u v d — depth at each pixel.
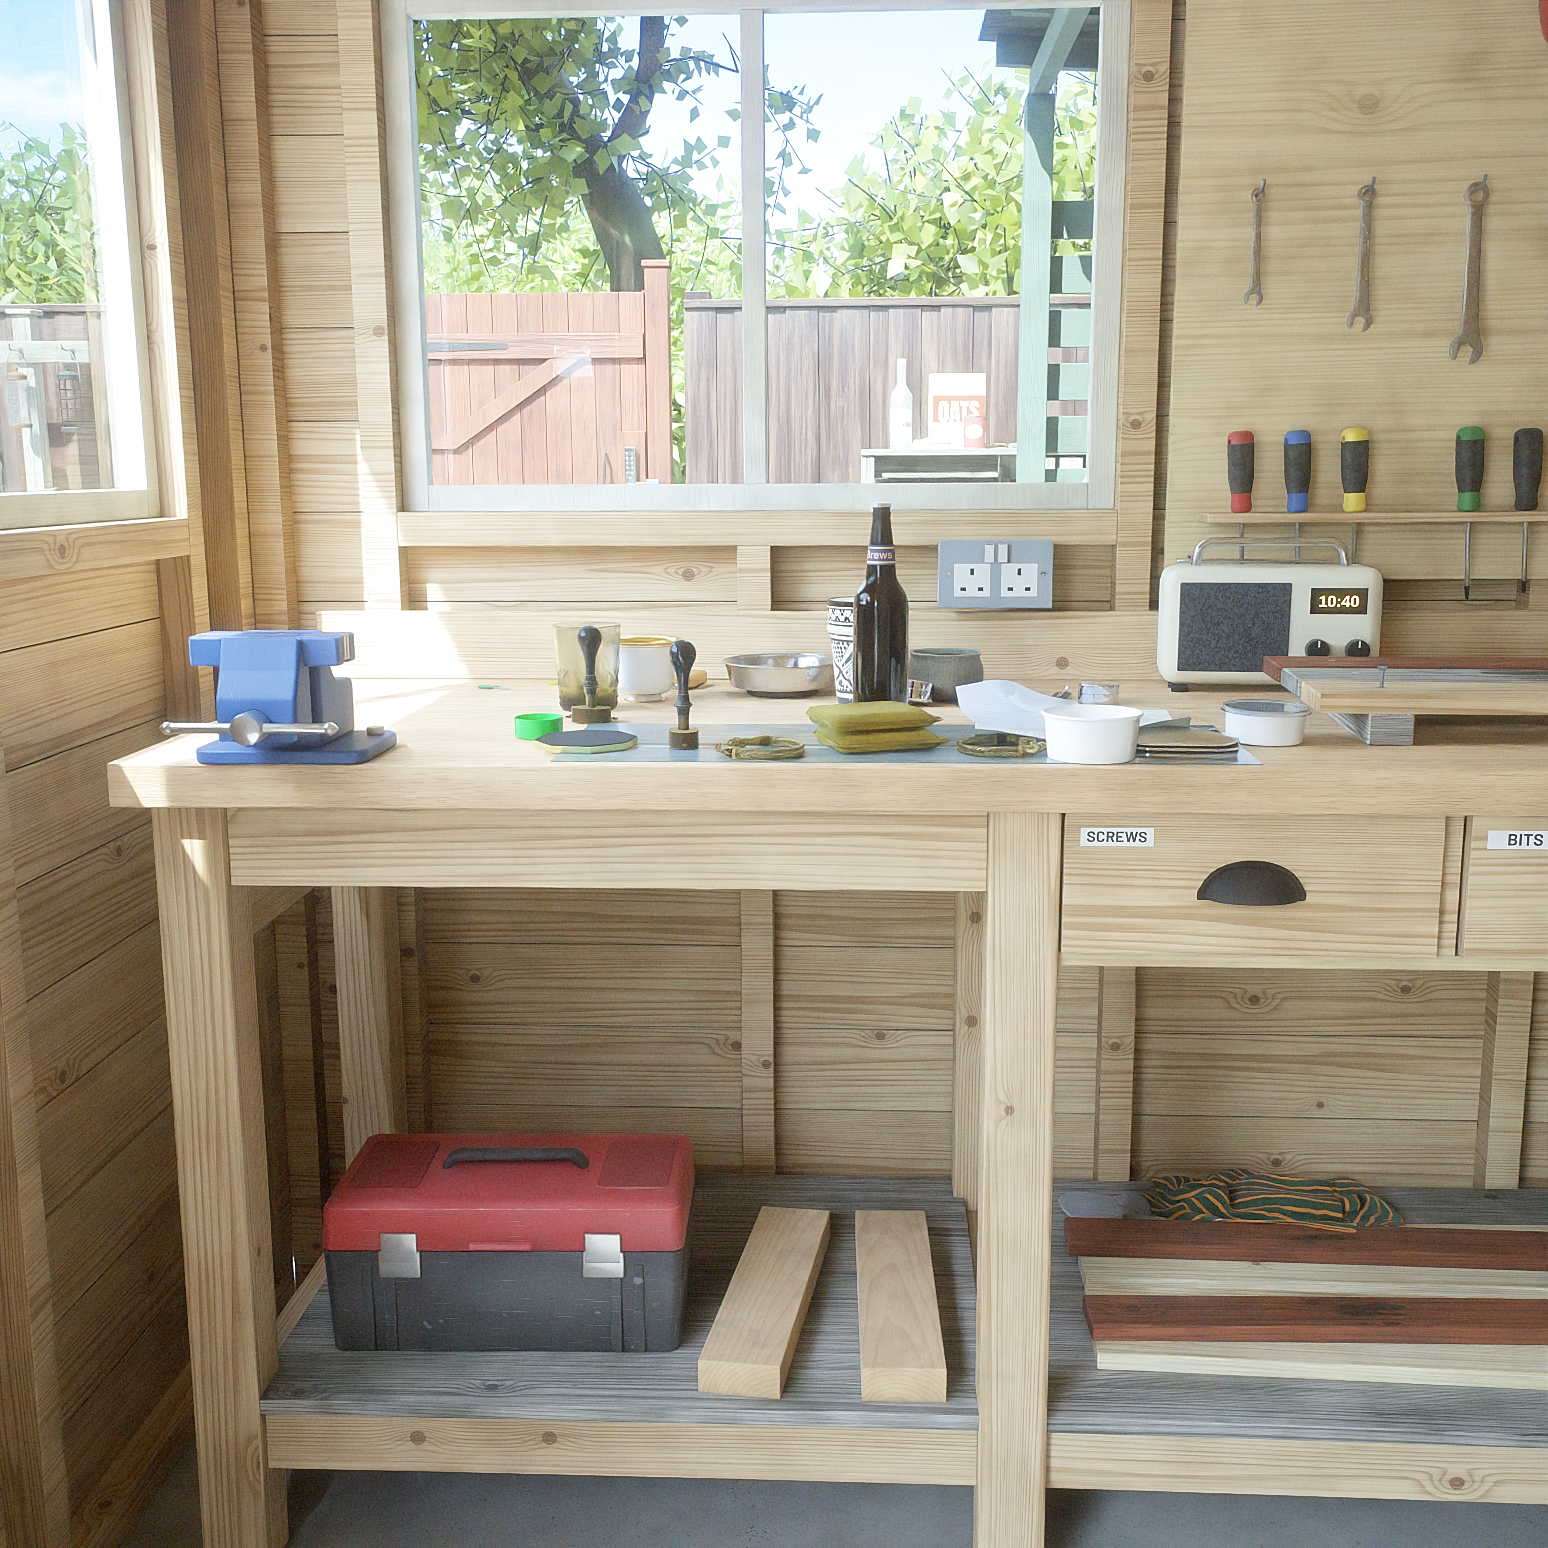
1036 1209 1.703
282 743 1.633
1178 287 2.117
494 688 2.147
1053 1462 1.771
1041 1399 1.741
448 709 1.976
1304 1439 1.739
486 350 6.595
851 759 1.628
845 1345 1.892
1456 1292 1.986
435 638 2.242
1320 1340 1.855
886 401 6.607
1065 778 1.586
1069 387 4.411
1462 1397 1.787
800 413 6.625
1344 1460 1.754
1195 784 1.581
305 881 1.696
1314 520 2.101
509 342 6.585
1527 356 2.111
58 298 31.548
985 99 36.070
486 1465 1.806
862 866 1.663
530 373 6.605
